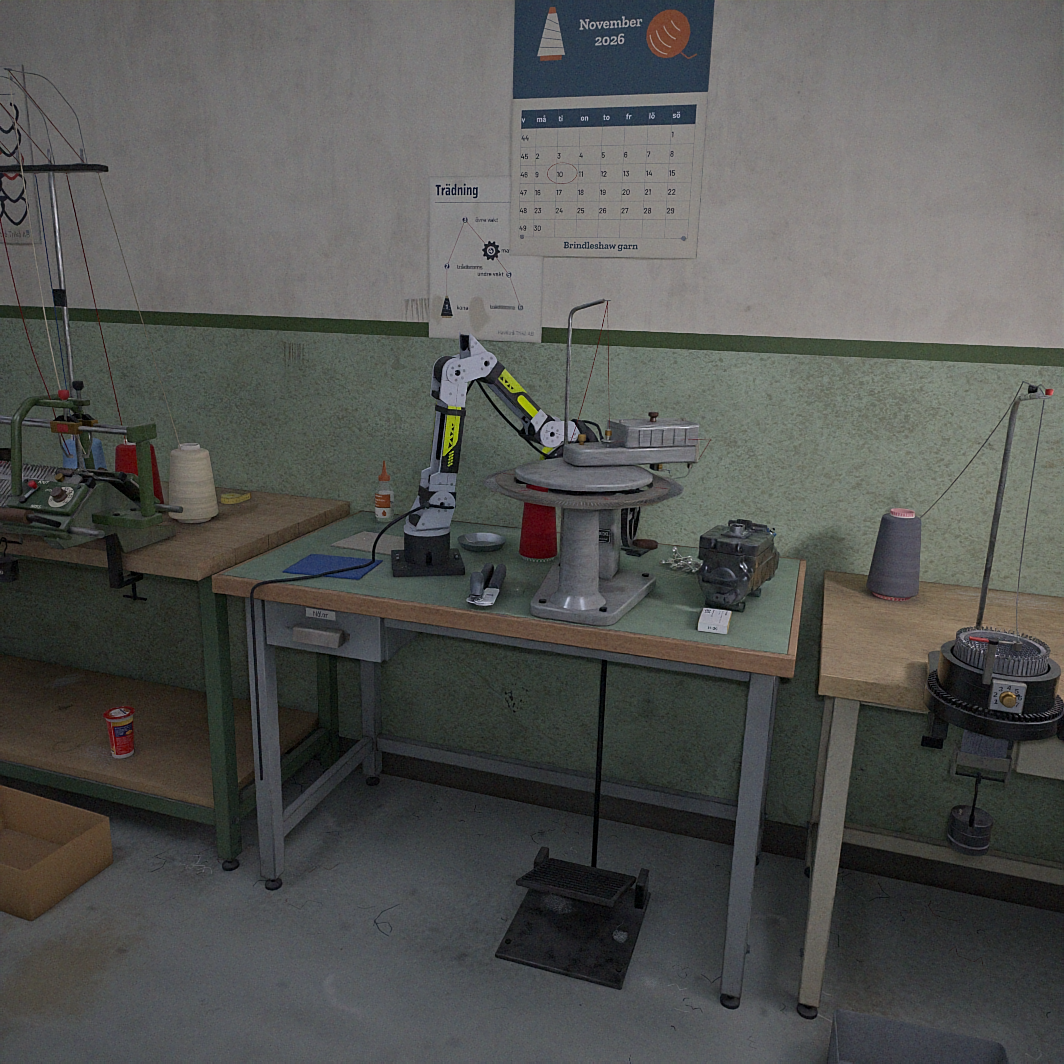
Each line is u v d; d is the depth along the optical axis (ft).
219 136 7.184
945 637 5.226
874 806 6.792
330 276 7.168
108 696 8.211
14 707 7.948
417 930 6.137
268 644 6.046
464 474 7.206
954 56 5.524
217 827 6.620
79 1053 5.083
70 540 5.474
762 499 6.516
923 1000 5.651
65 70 7.480
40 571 8.879
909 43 5.581
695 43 5.940
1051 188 5.528
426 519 5.858
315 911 6.295
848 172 5.853
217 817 6.596
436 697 7.783
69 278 7.956
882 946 6.115
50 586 8.884
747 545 5.191
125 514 5.613
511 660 7.468
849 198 5.886
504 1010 5.476
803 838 6.990
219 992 5.550
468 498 7.244
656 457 5.068
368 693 7.675
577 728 7.425
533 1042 5.248
